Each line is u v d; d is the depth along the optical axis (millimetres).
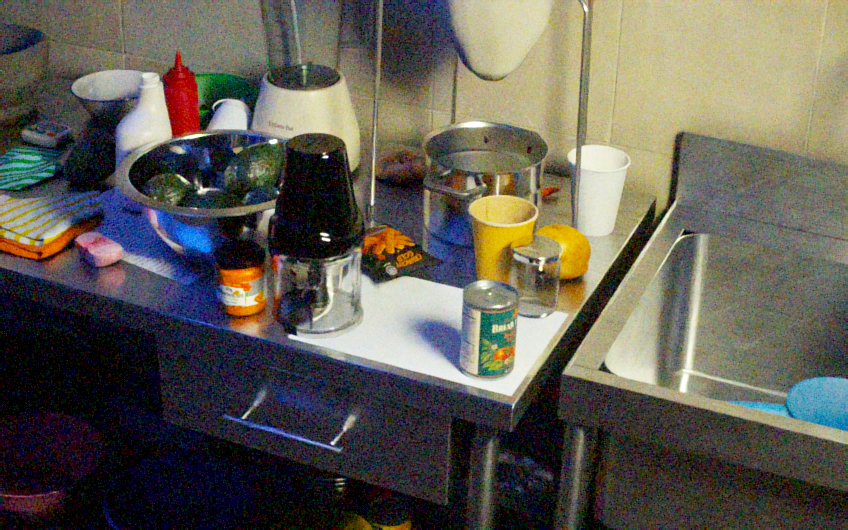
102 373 2815
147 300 1784
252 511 2241
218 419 1812
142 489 2355
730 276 2010
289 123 2050
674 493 1700
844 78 1920
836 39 1900
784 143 2002
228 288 1735
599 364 1677
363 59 2234
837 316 1965
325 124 2059
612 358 1732
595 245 1954
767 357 2039
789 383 2042
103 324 2750
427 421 1667
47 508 2290
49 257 1880
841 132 1957
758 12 1931
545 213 2039
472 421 1631
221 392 1788
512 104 2159
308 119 2048
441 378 1642
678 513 1712
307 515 2187
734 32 1959
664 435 1625
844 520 1614
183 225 1769
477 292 1626
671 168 2096
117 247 1856
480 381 1637
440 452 1680
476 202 1817
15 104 2283
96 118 2299
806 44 1922
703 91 2019
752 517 1668
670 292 2006
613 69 2063
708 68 2000
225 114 2102
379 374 1657
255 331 1724
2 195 2033
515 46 1832
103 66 2460
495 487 1723
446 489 1703
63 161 2162
